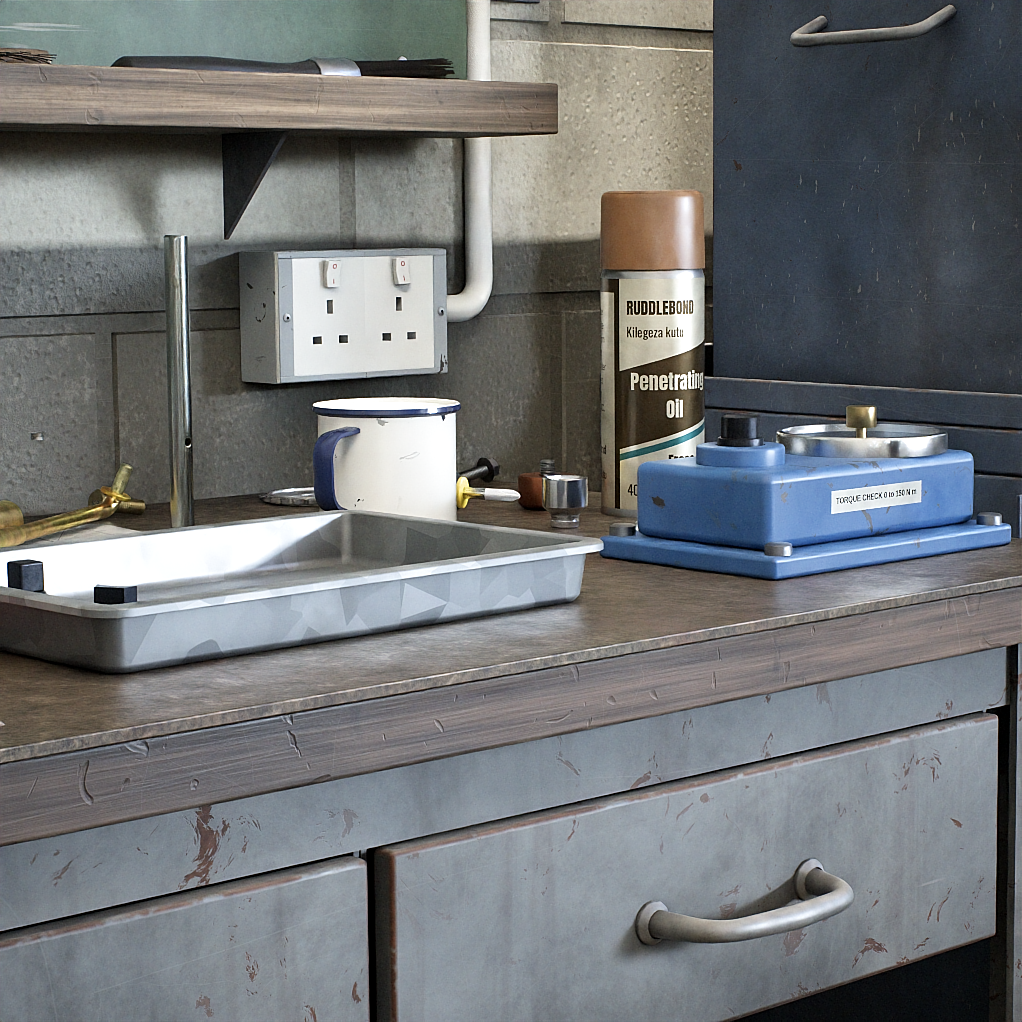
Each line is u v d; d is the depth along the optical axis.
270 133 1.584
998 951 1.434
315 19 1.666
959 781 1.321
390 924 1.066
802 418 1.729
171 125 1.487
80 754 0.926
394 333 1.727
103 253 1.615
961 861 1.328
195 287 1.665
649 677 1.125
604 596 1.237
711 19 1.972
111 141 1.612
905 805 1.292
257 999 1.019
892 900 1.291
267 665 1.056
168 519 1.565
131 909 0.980
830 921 1.259
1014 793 1.360
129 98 1.465
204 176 1.662
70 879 0.963
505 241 1.847
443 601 1.154
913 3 1.665
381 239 1.768
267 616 1.081
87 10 1.549
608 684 1.108
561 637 1.119
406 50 1.720
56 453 1.604
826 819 1.251
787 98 1.754
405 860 1.067
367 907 1.055
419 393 1.801
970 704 1.334
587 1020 1.148
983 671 1.339
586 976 1.146
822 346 1.749
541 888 1.122
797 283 1.761
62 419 1.605
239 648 1.074
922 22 1.624
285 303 1.661
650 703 1.127
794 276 1.763
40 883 0.954
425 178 1.791
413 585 1.138
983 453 1.617
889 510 1.364
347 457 1.406
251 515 1.582
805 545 1.328
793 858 1.236
